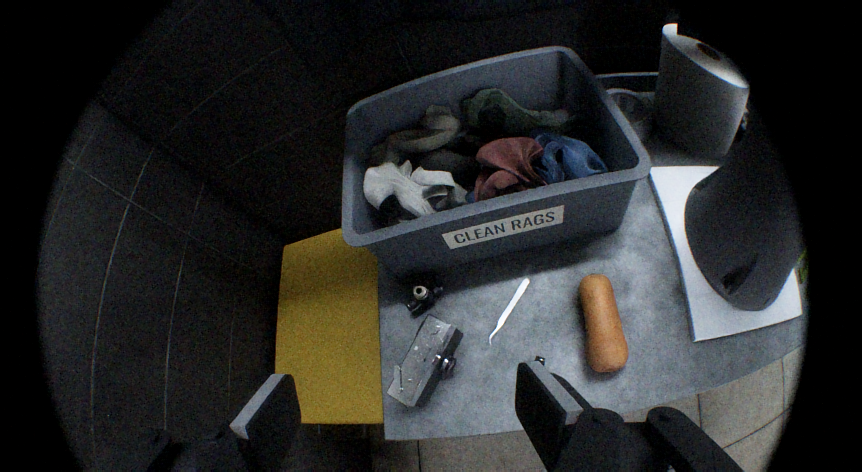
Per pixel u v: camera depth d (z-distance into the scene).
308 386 0.825
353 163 0.457
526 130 0.463
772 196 0.182
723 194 0.286
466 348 0.469
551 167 0.417
